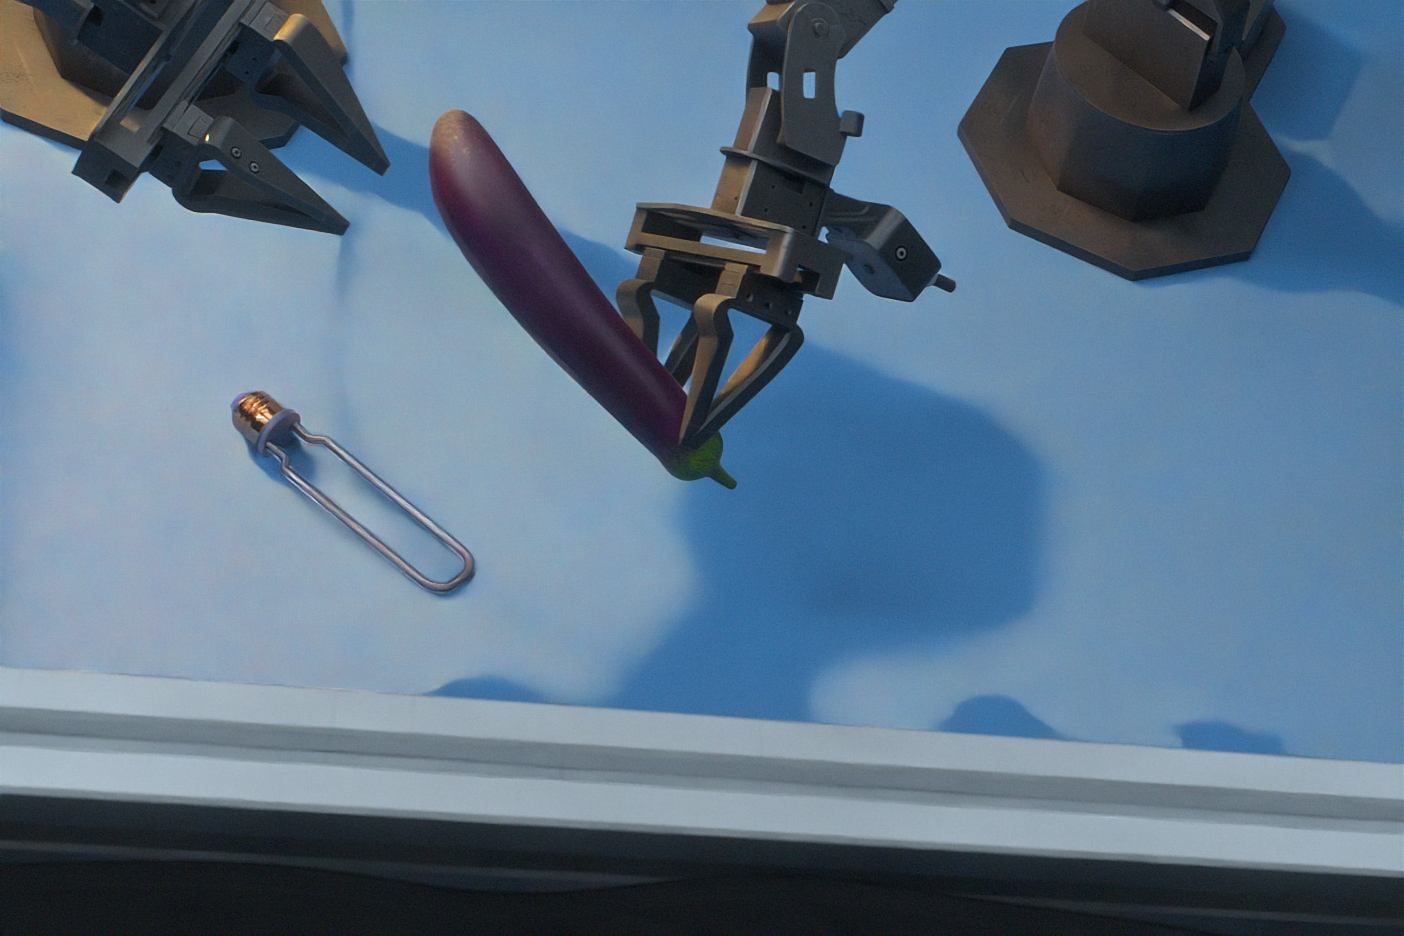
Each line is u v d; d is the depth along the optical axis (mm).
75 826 819
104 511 1658
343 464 1715
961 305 1902
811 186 1575
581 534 1728
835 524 1778
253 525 1677
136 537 1653
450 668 1655
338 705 831
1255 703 1779
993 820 863
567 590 1704
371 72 1892
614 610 1704
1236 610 1816
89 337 1722
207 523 1670
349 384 1749
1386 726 1793
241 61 1500
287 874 801
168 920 812
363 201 1830
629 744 847
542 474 1746
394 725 832
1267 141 2045
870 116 1978
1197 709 1765
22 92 1801
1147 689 1765
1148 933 859
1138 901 890
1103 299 1936
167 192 1797
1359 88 2113
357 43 1903
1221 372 1925
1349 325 1977
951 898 845
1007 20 2064
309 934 823
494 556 1705
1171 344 1928
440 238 1829
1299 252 2005
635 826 833
